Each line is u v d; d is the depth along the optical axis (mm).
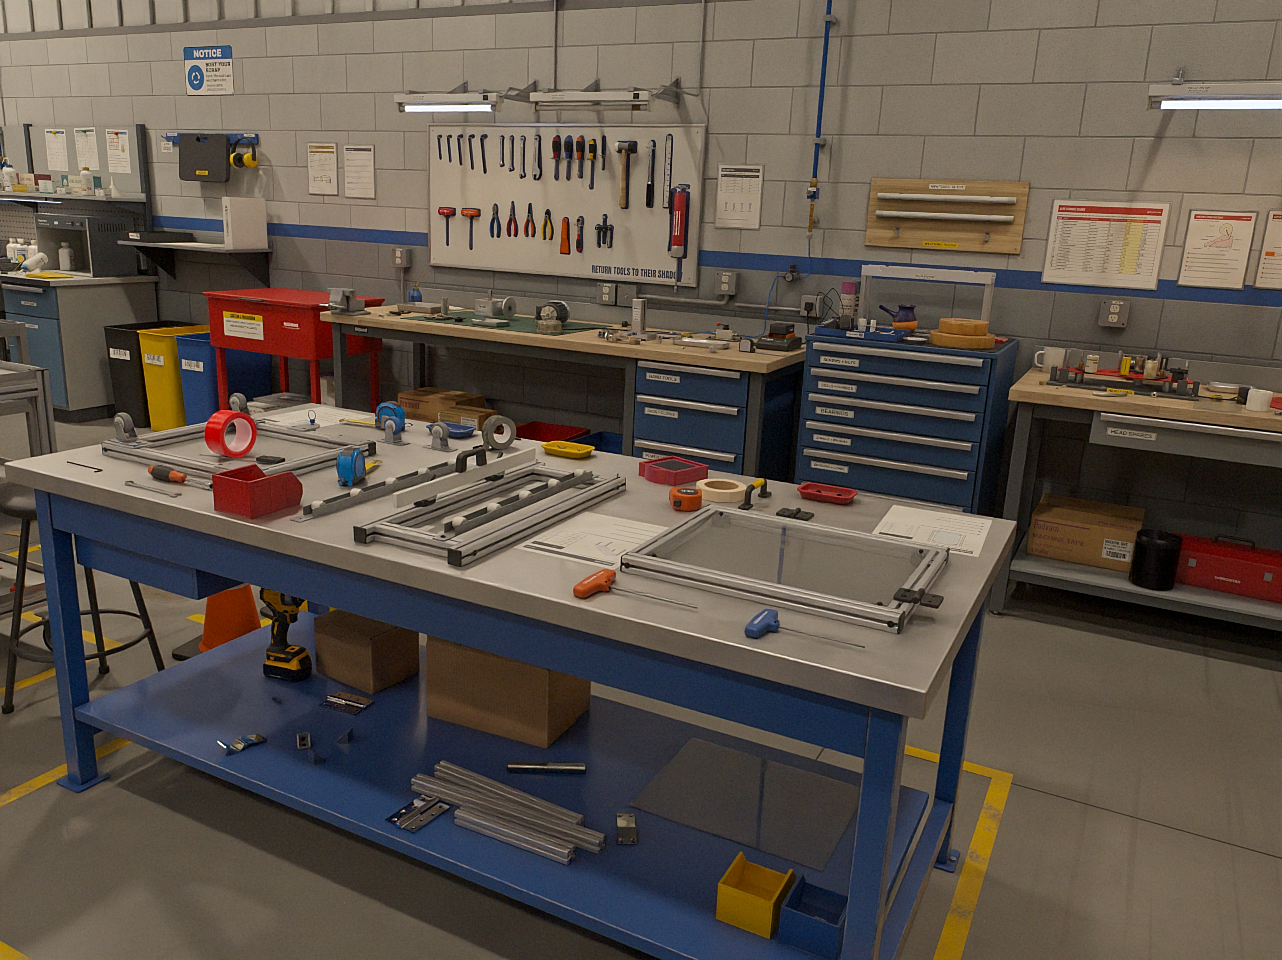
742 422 4120
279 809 2446
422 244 5580
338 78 5605
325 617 2646
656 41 4703
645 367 4274
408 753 2311
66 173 6795
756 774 2291
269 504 2001
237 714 2449
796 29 4395
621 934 1780
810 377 4059
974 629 2195
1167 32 3769
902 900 1963
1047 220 4095
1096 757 2864
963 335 3806
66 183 6562
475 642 1793
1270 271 3775
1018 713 3102
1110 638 3708
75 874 2182
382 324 4843
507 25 5046
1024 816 2560
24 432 6023
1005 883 2295
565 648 1702
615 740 2410
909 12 4169
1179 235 3891
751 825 2098
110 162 6568
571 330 4699
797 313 4666
